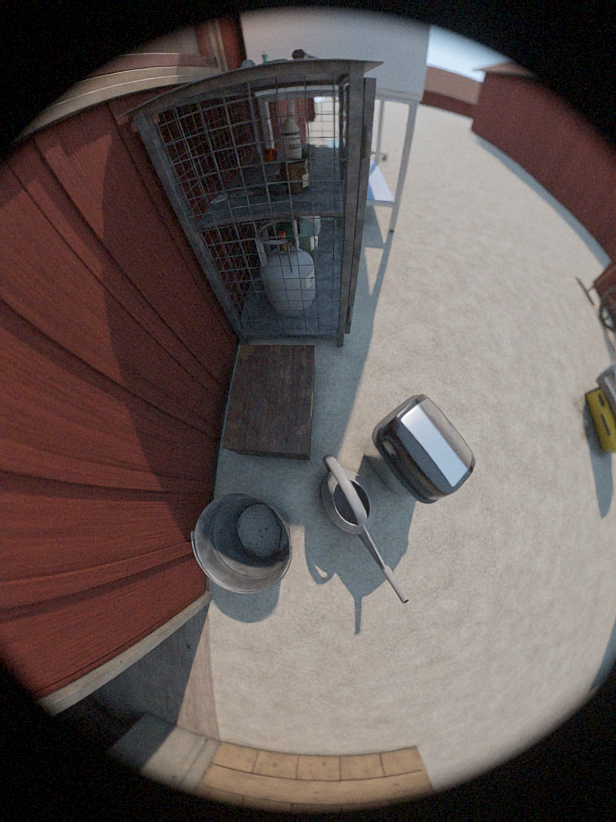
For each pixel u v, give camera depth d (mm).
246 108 504
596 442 750
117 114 130
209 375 783
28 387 186
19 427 171
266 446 694
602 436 715
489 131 2856
